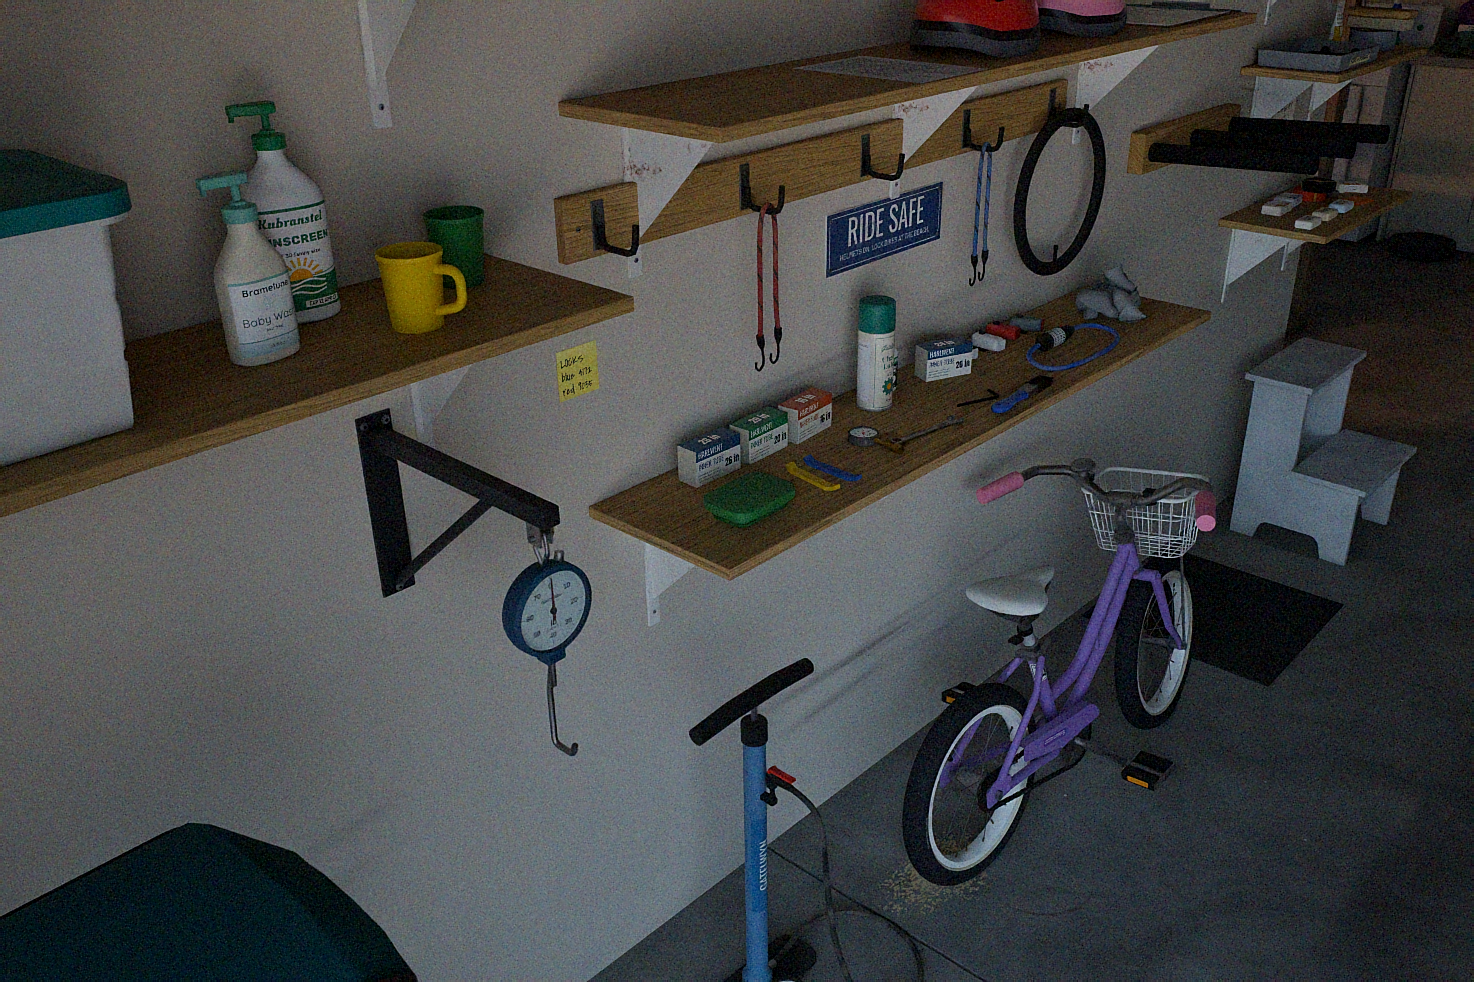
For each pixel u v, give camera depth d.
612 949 2.377
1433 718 3.014
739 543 1.873
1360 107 6.294
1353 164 6.418
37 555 1.396
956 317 2.600
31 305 1.071
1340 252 6.477
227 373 1.306
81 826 1.528
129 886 0.938
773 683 2.057
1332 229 3.277
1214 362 3.659
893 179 2.171
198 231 1.420
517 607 1.465
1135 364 3.281
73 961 0.873
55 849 1.512
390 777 1.859
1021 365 2.503
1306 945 2.398
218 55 1.380
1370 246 6.565
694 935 2.445
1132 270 3.113
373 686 1.787
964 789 2.462
